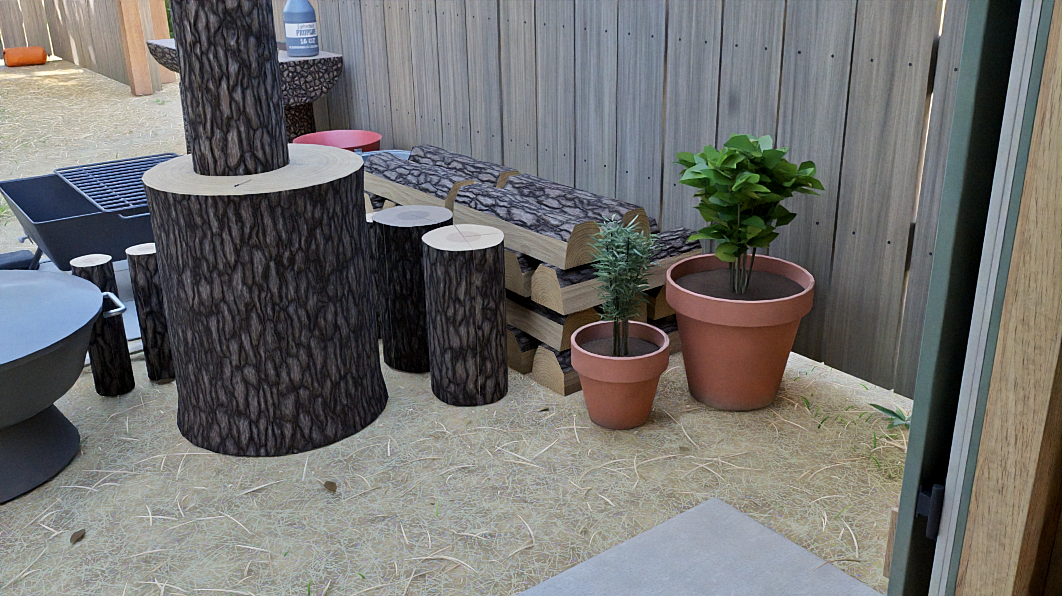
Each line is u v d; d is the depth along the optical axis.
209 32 1.470
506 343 1.785
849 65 1.639
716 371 1.697
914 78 1.548
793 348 1.885
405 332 1.872
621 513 1.440
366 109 3.105
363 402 1.694
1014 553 0.930
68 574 1.326
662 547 1.355
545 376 1.825
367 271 1.676
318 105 3.388
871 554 1.337
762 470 1.548
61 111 4.765
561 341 1.783
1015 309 0.873
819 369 1.890
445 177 2.050
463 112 2.646
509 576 1.304
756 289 1.739
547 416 1.725
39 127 4.402
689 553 1.341
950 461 0.966
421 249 1.811
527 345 1.881
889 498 1.465
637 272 1.612
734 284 1.722
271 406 1.588
